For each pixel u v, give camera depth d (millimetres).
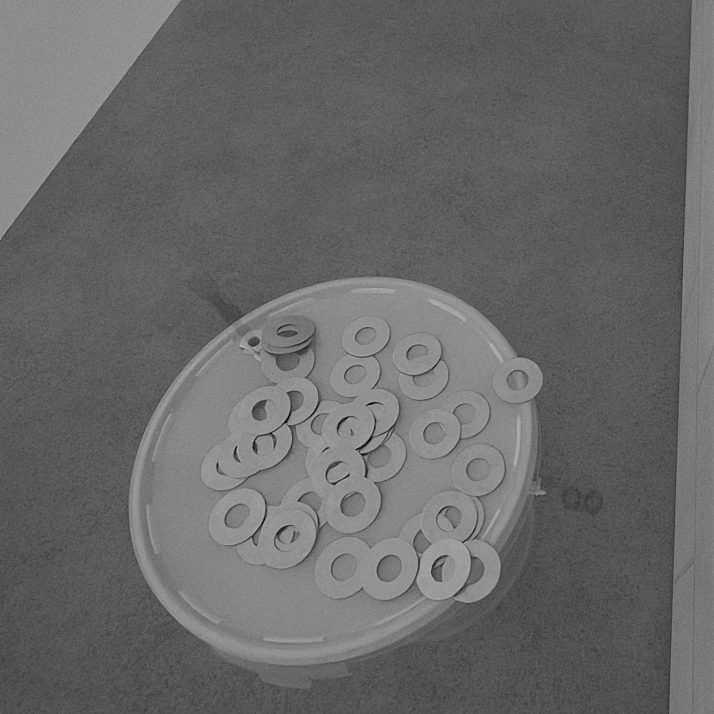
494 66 1435
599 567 872
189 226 1188
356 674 804
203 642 822
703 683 562
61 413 989
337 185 1243
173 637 825
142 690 793
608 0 1570
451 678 802
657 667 809
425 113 1353
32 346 1052
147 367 1032
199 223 1191
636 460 952
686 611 706
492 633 829
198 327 1072
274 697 790
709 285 759
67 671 804
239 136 1314
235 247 1162
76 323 1075
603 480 936
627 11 1547
